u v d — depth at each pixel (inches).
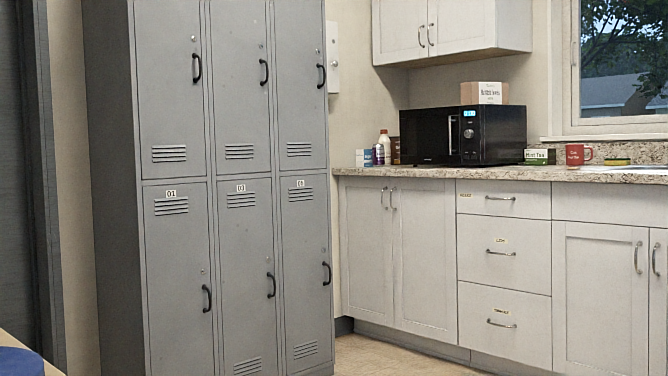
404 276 121.49
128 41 85.45
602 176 89.65
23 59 96.17
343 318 136.01
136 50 85.95
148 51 87.09
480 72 133.23
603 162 114.09
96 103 95.01
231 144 96.41
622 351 90.84
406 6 130.91
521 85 126.24
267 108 100.77
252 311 99.97
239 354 98.57
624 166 102.07
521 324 102.59
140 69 86.40
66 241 96.77
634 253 86.90
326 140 109.30
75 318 98.02
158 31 87.99
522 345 102.70
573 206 94.64
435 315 116.36
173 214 90.33
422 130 121.65
